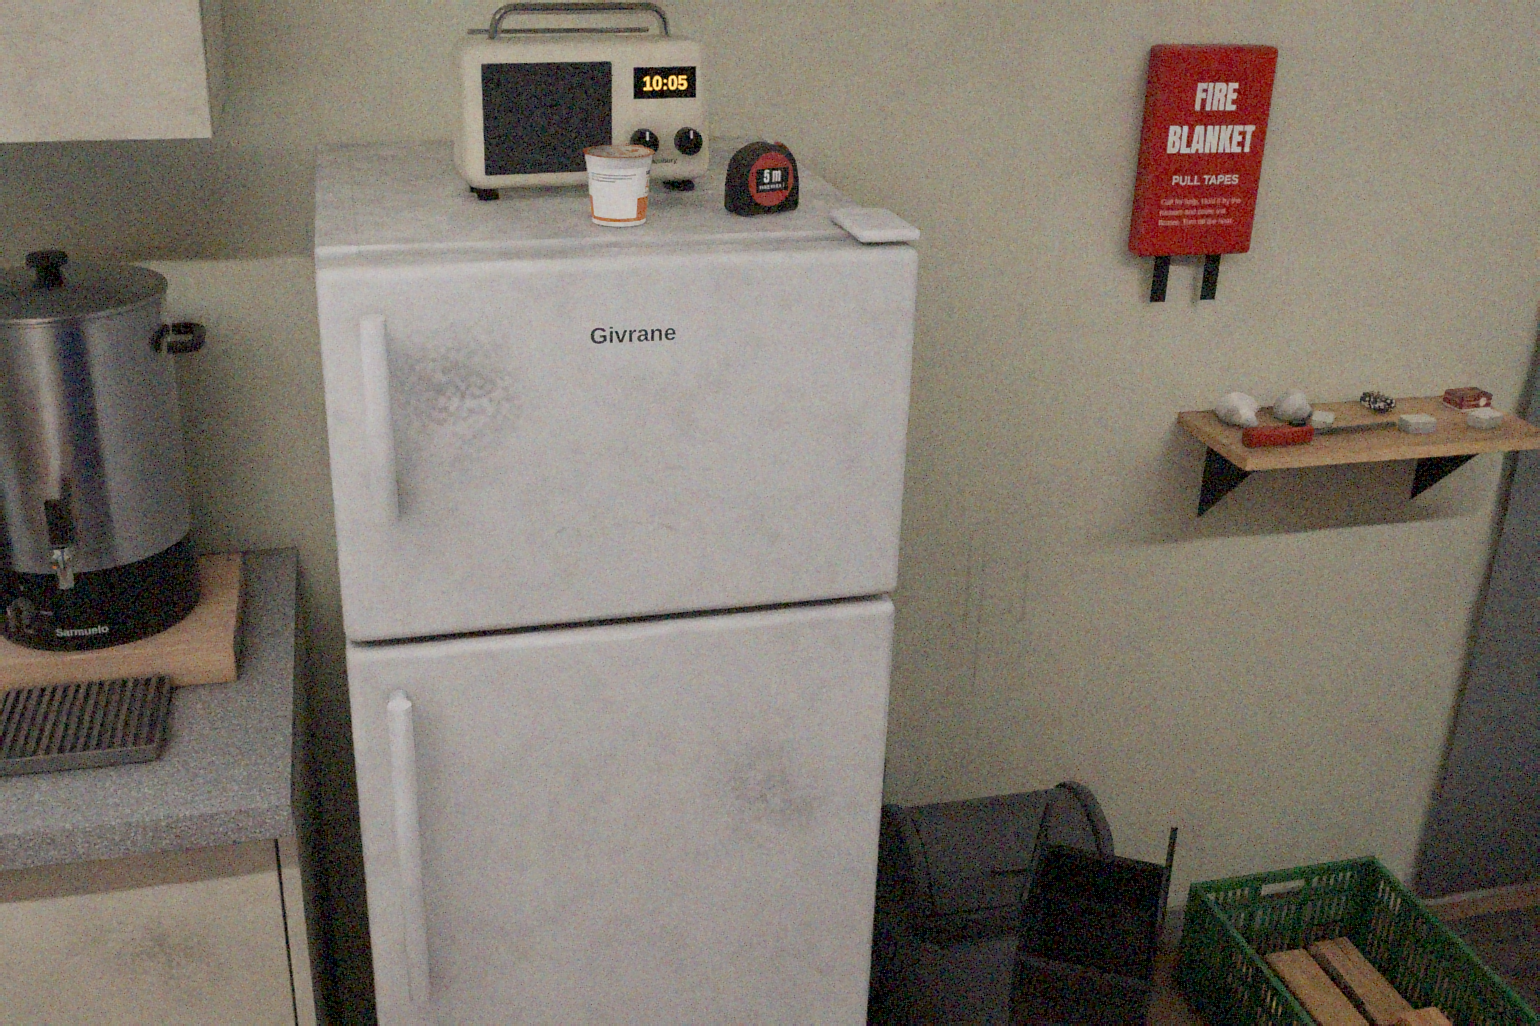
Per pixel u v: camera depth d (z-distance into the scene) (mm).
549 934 1646
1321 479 2478
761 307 1440
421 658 1487
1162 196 2170
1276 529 2492
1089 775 2585
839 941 1751
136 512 1671
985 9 2046
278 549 2070
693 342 1436
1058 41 2089
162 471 1692
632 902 1658
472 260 1368
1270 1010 2425
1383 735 2724
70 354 1573
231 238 1911
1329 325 2371
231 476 2024
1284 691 2626
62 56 1515
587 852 1619
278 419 2011
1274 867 2777
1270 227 2280
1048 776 2564
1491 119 2308
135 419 1642
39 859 1482
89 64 1524
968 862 2233
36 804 1511
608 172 1460
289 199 1912
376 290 1344
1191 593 2497
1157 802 2647
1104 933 2112
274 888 1605
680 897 1671
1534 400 2488
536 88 1539
